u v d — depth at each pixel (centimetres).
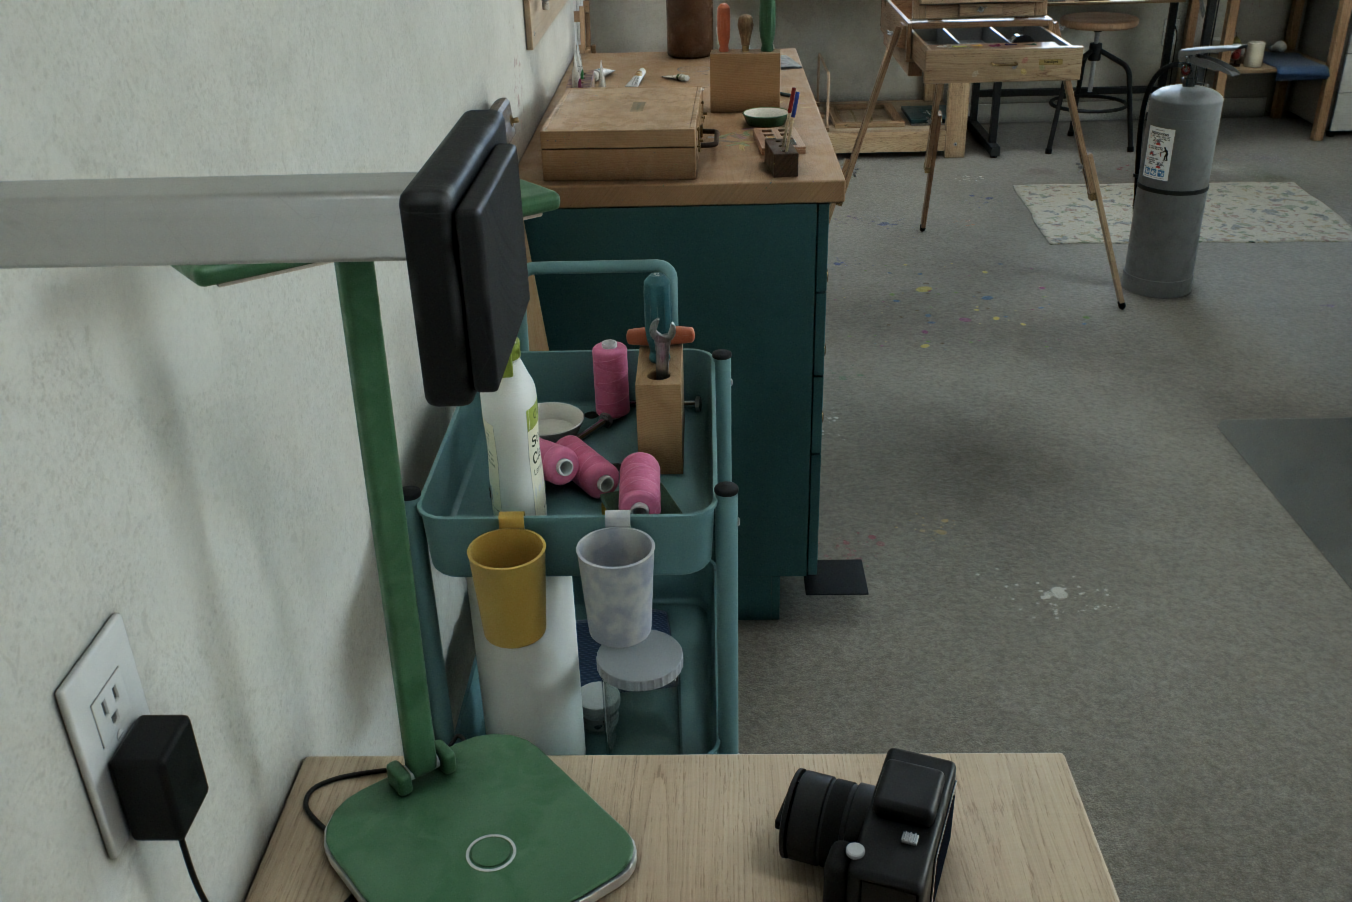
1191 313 367.4
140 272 70.6
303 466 98.3
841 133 529.6
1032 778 92.2
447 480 130.9
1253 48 526.8
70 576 62.5
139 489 70.1
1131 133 529.9
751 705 213.7
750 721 210.0
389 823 87.7
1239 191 476.3
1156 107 359.0
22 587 58.1
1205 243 423.5
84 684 62.7
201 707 78.2
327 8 106.1
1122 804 190.3
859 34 571.4
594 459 133.0
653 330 132.9
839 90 583.7
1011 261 413.0
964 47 322.6
